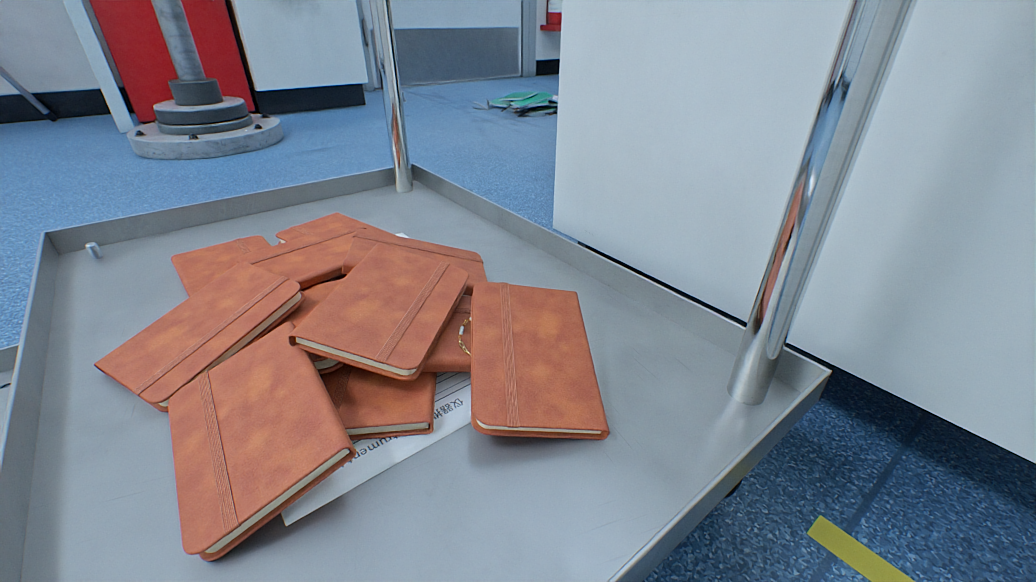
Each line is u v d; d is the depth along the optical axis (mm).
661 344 371
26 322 341
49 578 215
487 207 573
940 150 302
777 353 291
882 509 383
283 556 225
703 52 401
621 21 454
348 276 344
